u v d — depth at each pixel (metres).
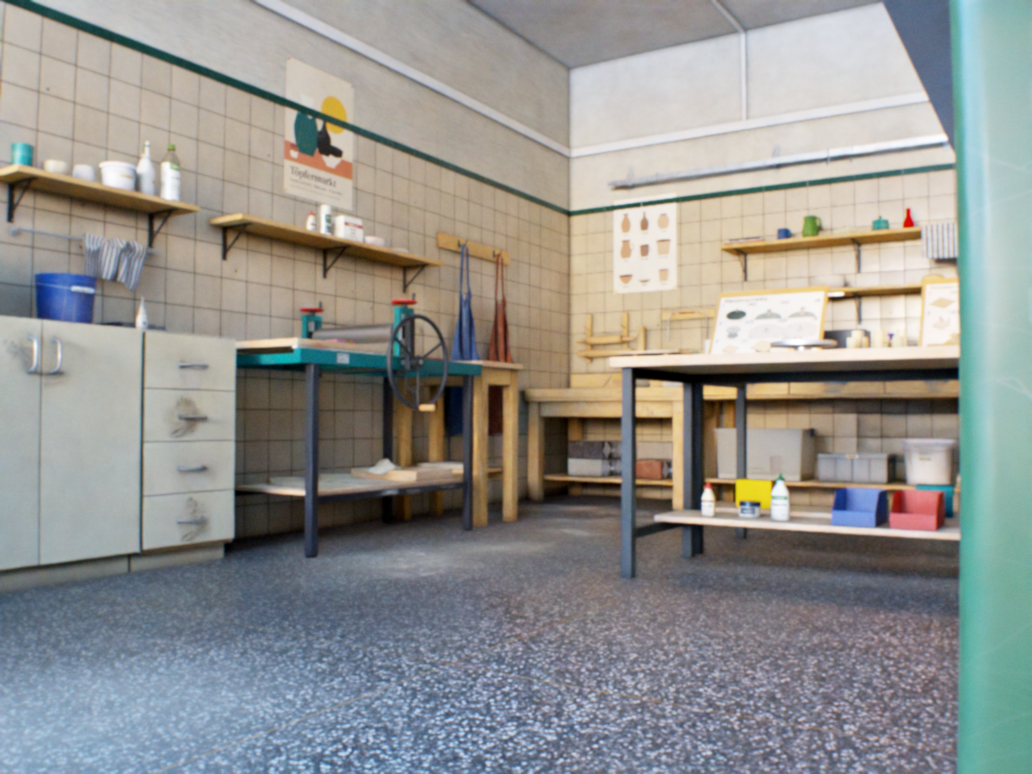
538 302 6.593
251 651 2.215
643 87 6.693
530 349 6.492
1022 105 0.095
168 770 1.450
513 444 5.073
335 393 4.805
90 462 3.114
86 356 3.106
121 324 3.486
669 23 6.180
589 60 6.853
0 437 2.845
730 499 6.160
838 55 5.934
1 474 2.846
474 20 5.937
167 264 3.921
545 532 4.594
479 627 2.499
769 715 1.748
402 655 2.196
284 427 4.495
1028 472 0.094
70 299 3.246
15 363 2.890
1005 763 0.095
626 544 3.277
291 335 4.541
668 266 6.552
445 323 5.636
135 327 3.530
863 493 3.363
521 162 6.416
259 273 4.367
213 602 2.796
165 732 1.629
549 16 6.090
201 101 4.076
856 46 5.872
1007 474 0.096
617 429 6.740
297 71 4.582
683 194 6.505
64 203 3.511
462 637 2.383
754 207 6.222
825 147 5.970
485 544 4.148
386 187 5.172
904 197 5.695
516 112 6.368
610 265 6.805
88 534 3.103
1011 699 0.095
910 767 1.471
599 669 2.081
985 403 0.097
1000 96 0.097
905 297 5.681
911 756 1.520
